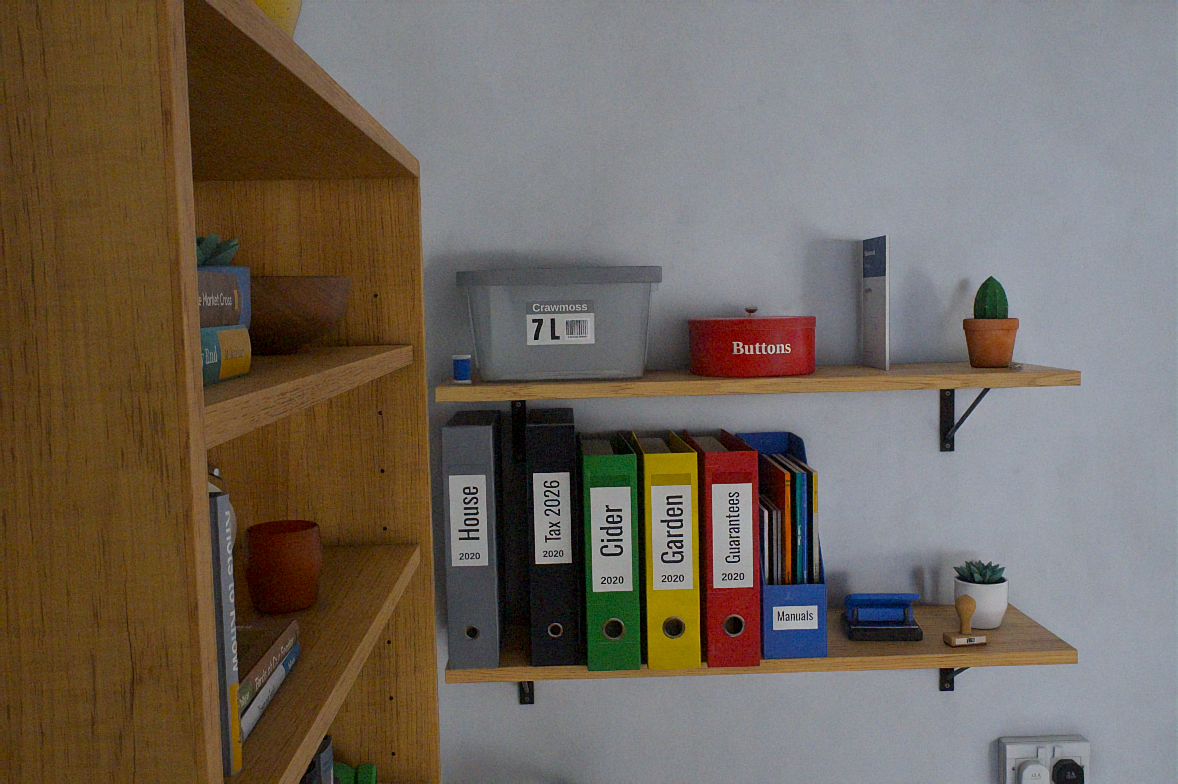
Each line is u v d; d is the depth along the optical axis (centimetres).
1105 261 188.5
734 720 193.2
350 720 124.1
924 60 185.1
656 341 187.7
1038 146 186.7
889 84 185.3
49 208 44.5
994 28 185.0
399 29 182.7
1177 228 188.3
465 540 163.2
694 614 162.1
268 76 65.3
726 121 185.1
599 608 161.7
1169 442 191.2
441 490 188.8
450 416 187.9
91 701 46.1
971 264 188.0
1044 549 192.1
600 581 161.3
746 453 160.4
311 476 121.9
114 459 45.3
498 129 184.3
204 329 64.3
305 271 120.1
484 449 162.3
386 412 121.5
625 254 186.5
